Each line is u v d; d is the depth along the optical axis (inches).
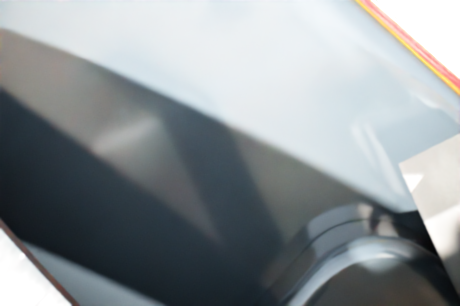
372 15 4.31
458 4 15.71
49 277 3.36
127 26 4.22
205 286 4.31
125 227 4.28
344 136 4.30
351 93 4.28
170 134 4.26
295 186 4.30
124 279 4.29
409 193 4.32
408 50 4.32
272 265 4.32
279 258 4.32
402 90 4.29
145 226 4.28
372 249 4.03
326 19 4.26
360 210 4.32
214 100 4.26
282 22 4.25
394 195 4.32
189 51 4.24
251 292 4.32
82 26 4.22
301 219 4.31
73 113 4.24
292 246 4.32
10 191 4.25
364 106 4.29
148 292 4.30
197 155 4.27
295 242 4.32
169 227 4.29
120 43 4.23
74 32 4.22
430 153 3.96
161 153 4.27
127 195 4.27
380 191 4.32
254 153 4.28
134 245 4.29
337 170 4.30
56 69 4.22
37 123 4.23
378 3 4.38
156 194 4.28
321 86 4.28
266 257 4.32
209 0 4.23
